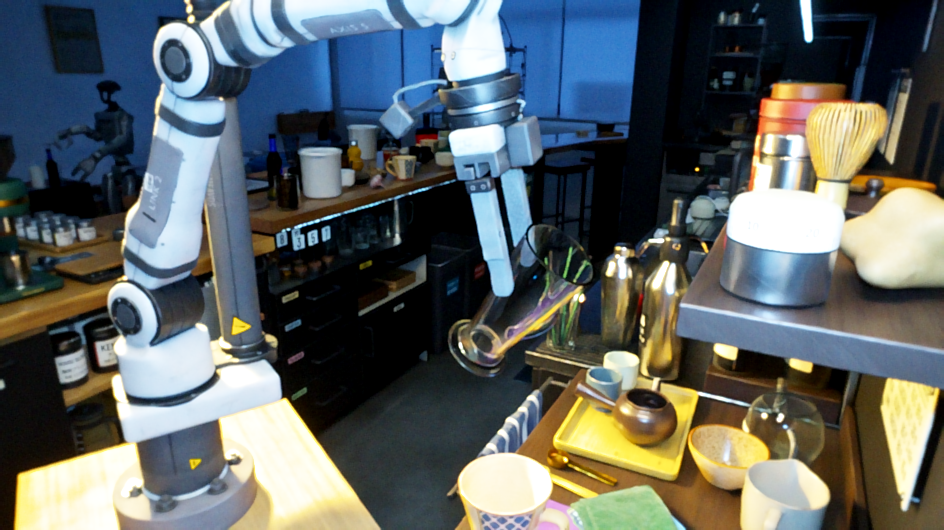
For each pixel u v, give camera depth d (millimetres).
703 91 4357
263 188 2370
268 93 6282
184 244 664
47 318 1365
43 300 1389
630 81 5447
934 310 354
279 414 1022
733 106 4615
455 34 482
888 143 1136
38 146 4462
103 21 4726
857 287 390
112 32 4799
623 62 5431
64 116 4586
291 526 773
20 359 1353
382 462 2279
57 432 1452
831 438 993
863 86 1917
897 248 357
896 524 620
